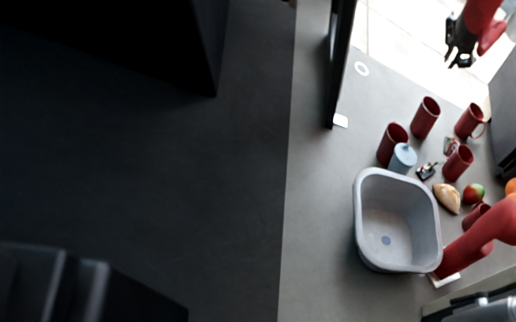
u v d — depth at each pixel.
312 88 0.733
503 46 2.572
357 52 0.838
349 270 0.682
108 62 0.519
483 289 0.519
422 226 0.747
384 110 0.847
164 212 0.517
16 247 0.219
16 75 0.453
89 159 0.478
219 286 0.537
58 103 0.472
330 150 0.723
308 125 0.705
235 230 0.571
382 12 1.826
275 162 0.642
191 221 0.536
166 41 0.492
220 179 0.576
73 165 0.466
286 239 0.620
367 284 0.700
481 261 0.932
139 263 0.484
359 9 1.725
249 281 0.566
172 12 0.452
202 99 0.590
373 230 0.736
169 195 0.526
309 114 0.713
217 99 0.605
